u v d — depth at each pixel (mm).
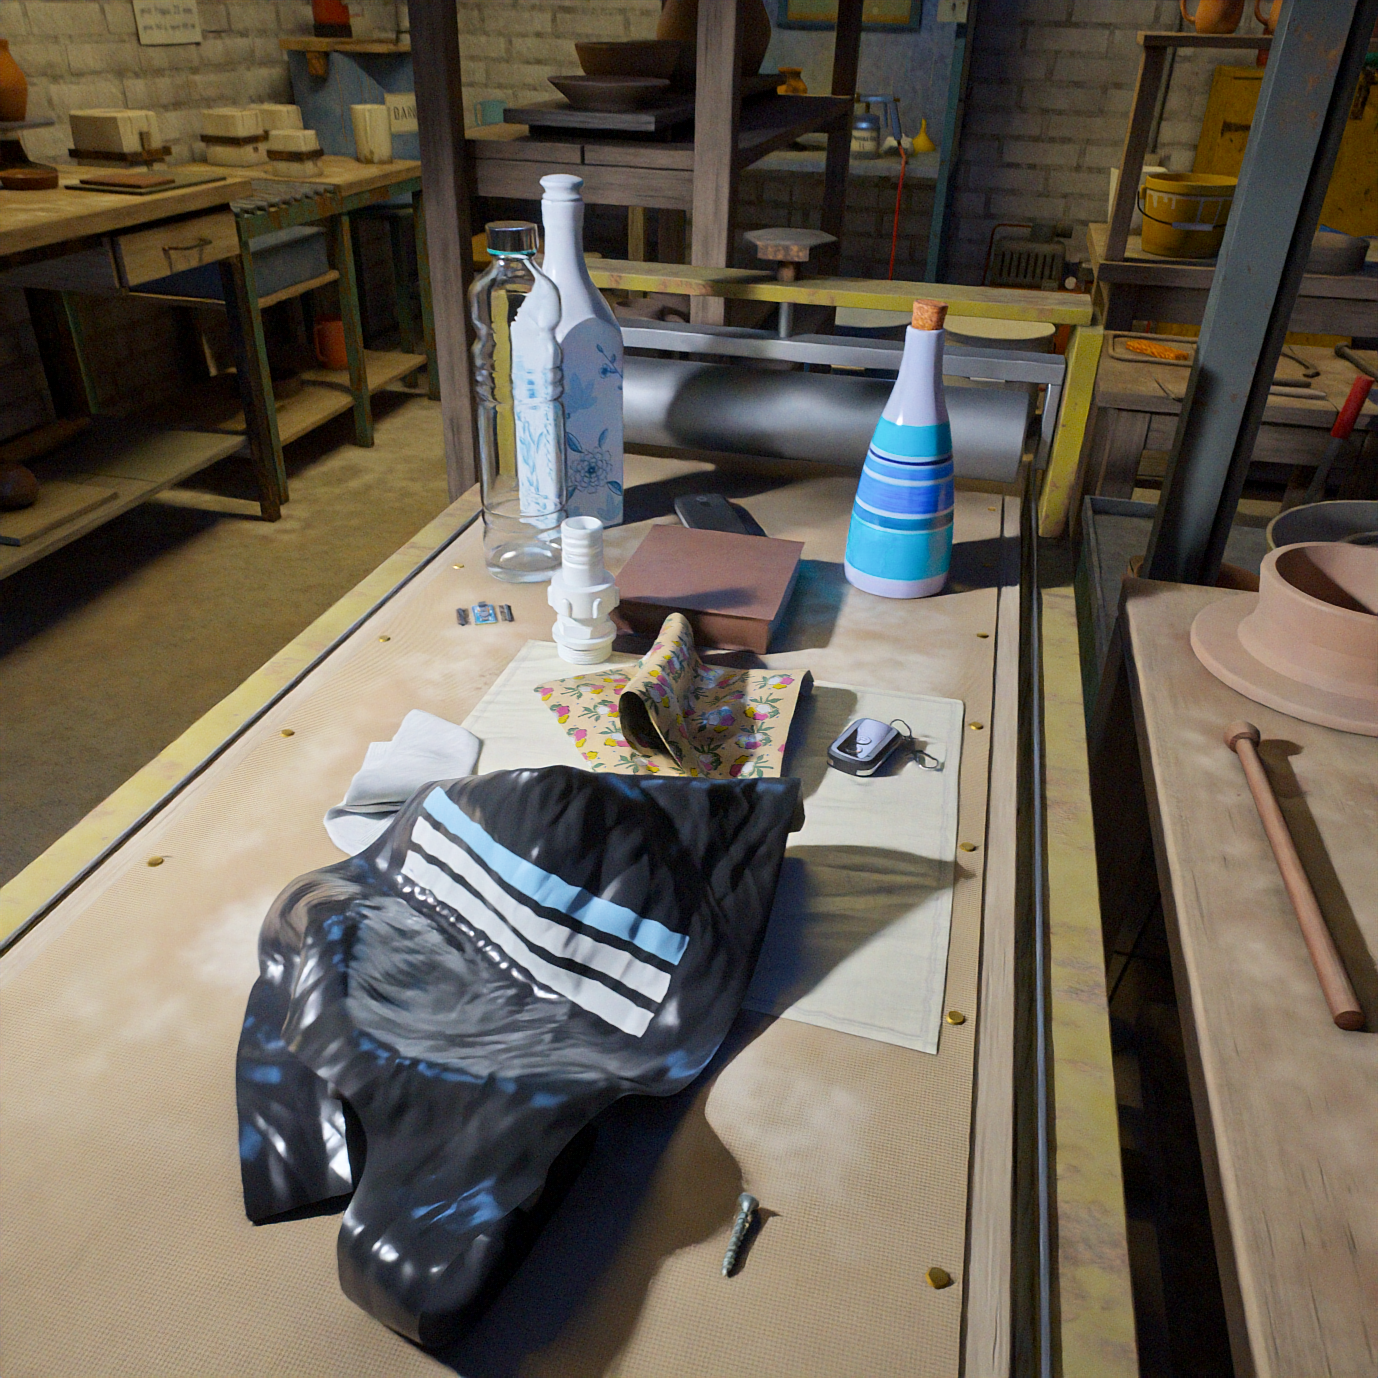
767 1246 484
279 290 3234
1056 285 4412
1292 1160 576
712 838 624
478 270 4711
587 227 4985
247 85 3903
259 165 3652
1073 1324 472
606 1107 543
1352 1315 509
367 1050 499
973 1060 573
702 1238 487
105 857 707
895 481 972
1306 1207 554
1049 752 834
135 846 701
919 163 4000
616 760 772
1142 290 2566
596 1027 581
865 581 1019
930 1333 455
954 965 629
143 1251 476
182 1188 501
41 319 3082
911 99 4444
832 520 1167
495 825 605
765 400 1192
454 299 1564
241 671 2515
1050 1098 569
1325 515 1798
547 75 4730
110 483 2783
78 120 3035
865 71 4435
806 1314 460
